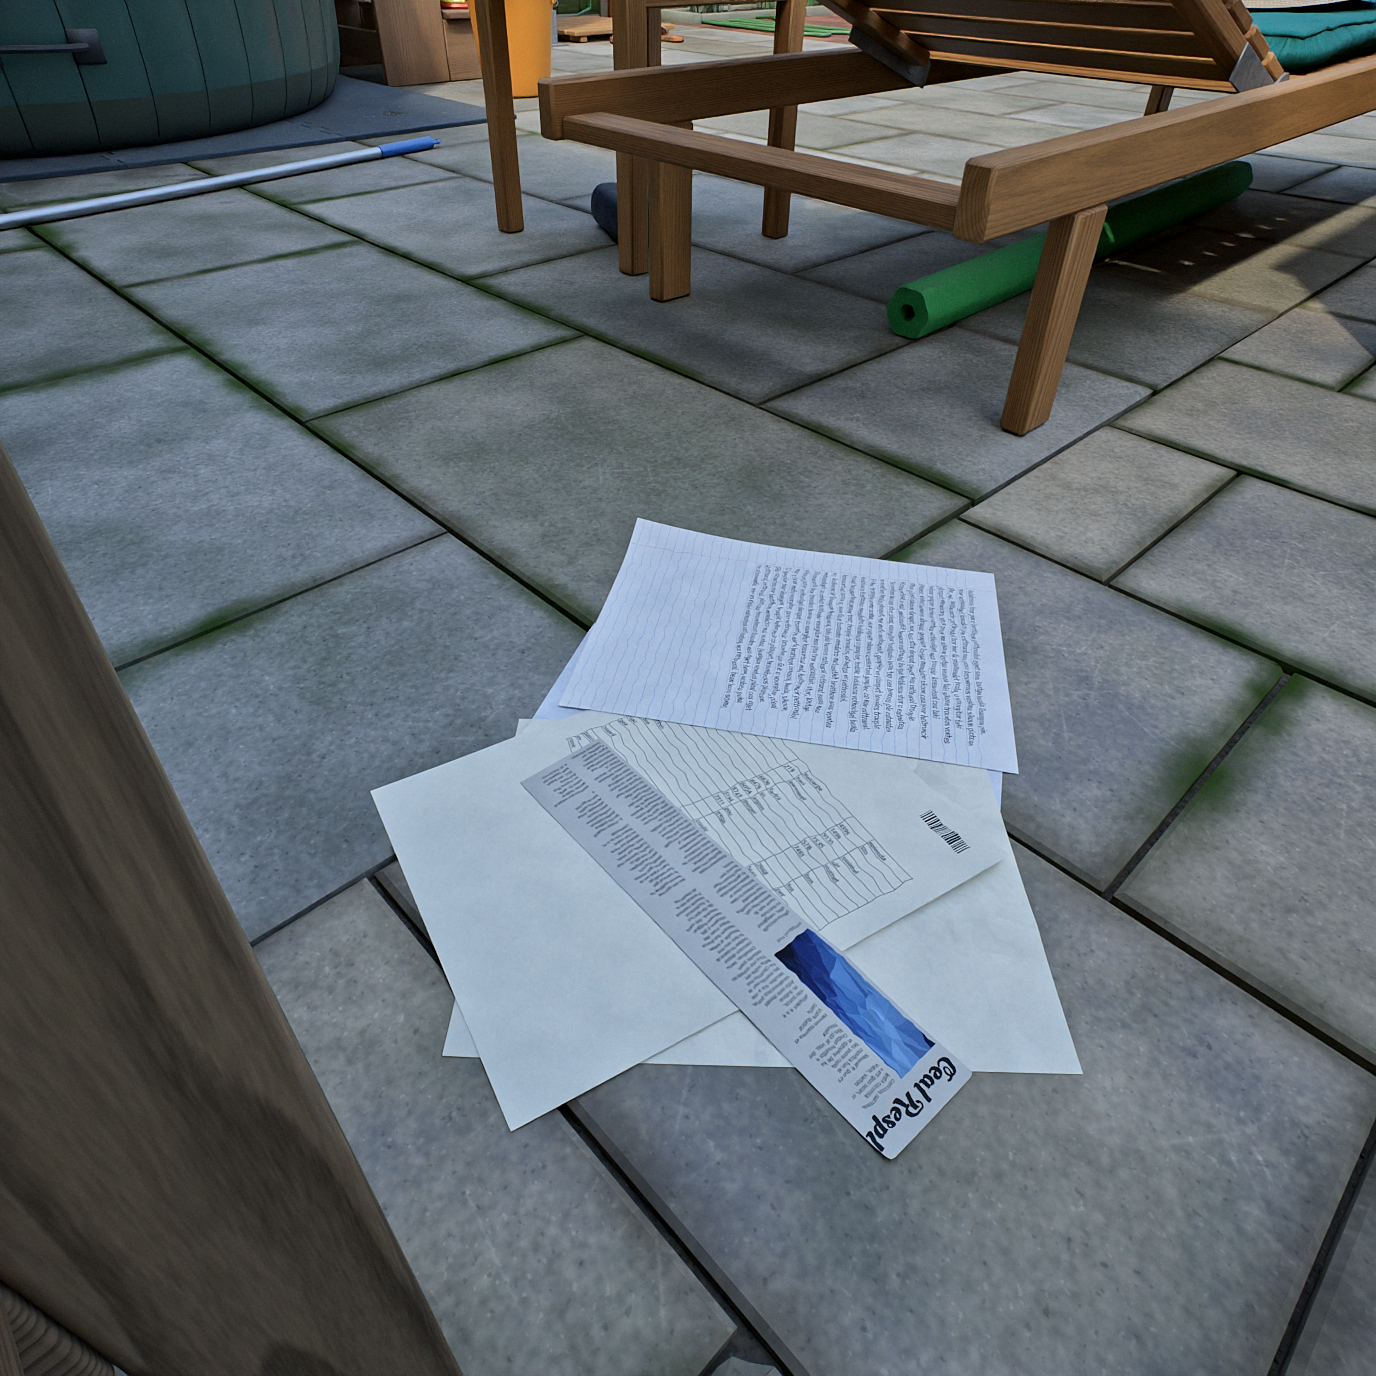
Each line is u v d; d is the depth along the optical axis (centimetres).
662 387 105.5
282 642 68.2
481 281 135.5
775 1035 44.6
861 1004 45.9
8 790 11.4
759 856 53.1
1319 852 54.0
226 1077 16.6
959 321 125.0
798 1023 45.1
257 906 50.1
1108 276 142.1
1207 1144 41.0
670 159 94.9
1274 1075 43.5
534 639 68.8
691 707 62.9
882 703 63.5
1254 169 206.2
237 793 56.5
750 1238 37.8
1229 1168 40.2
